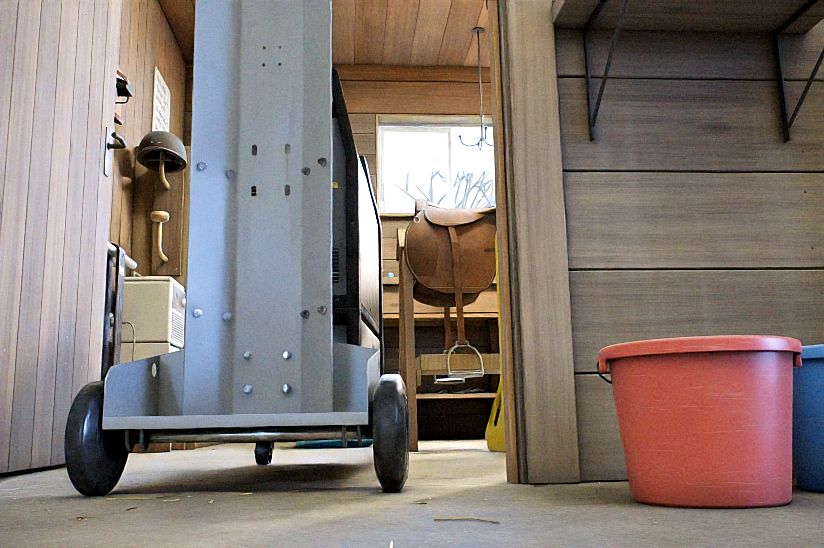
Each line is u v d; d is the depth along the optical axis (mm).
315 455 2729
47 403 2065
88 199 2413
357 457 2512
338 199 1696
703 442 954
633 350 1001
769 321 1444
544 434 1356
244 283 1527
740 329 1437
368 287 1910
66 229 2214
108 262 3157
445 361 3035
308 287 1500
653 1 1424
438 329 4968
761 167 1500
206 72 1542
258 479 1602
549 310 1397
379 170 5263
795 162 1507
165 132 3674
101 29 2551
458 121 5319
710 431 952
